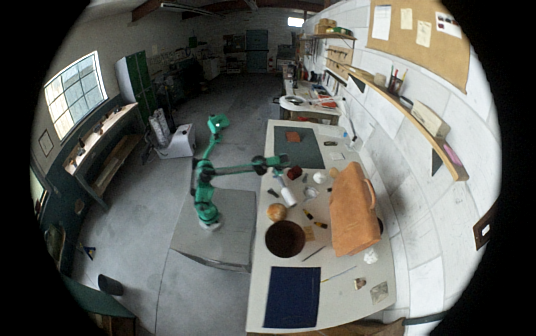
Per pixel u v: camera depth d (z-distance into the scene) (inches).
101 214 48.09
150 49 88.63
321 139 46.81
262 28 182.07
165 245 47.46
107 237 40.44
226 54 216.26
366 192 19.61
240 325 28.77
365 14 23.62
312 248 23.78
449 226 8.04
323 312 14.71
